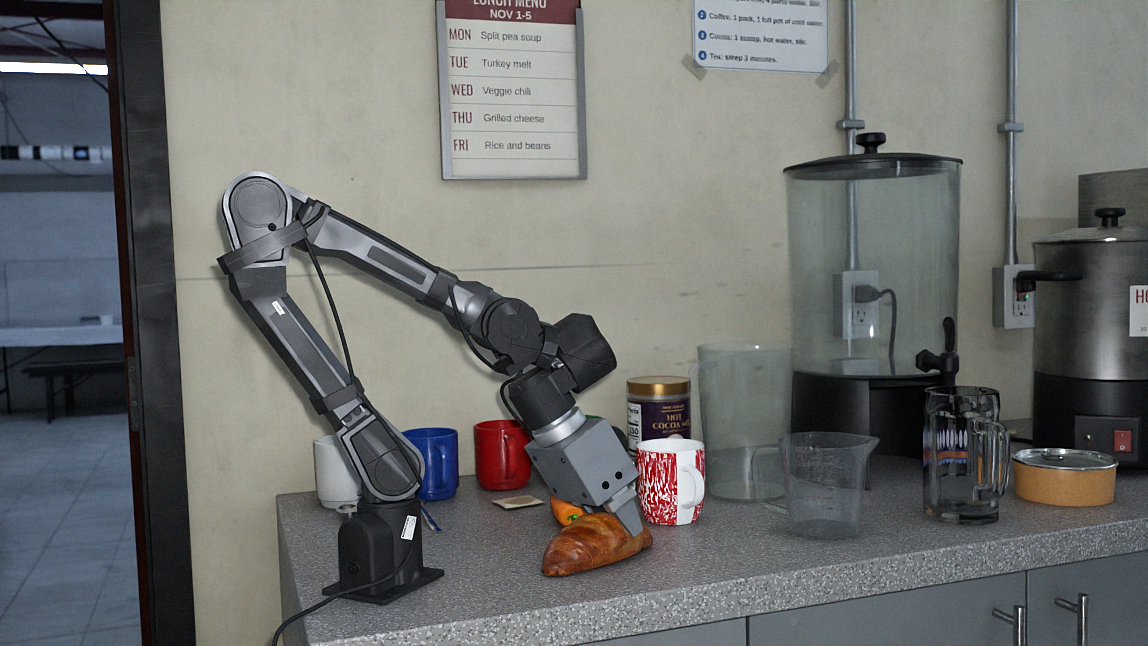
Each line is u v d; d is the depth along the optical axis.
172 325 1.367
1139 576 1.246
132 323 1.527
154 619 1.445
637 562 1.075
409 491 0.996
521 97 1.517
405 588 0.995
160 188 1.353
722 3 1.626
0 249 8.620
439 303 1.013
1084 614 1.163
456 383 1.516
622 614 0.969
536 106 1.525
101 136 8.893
